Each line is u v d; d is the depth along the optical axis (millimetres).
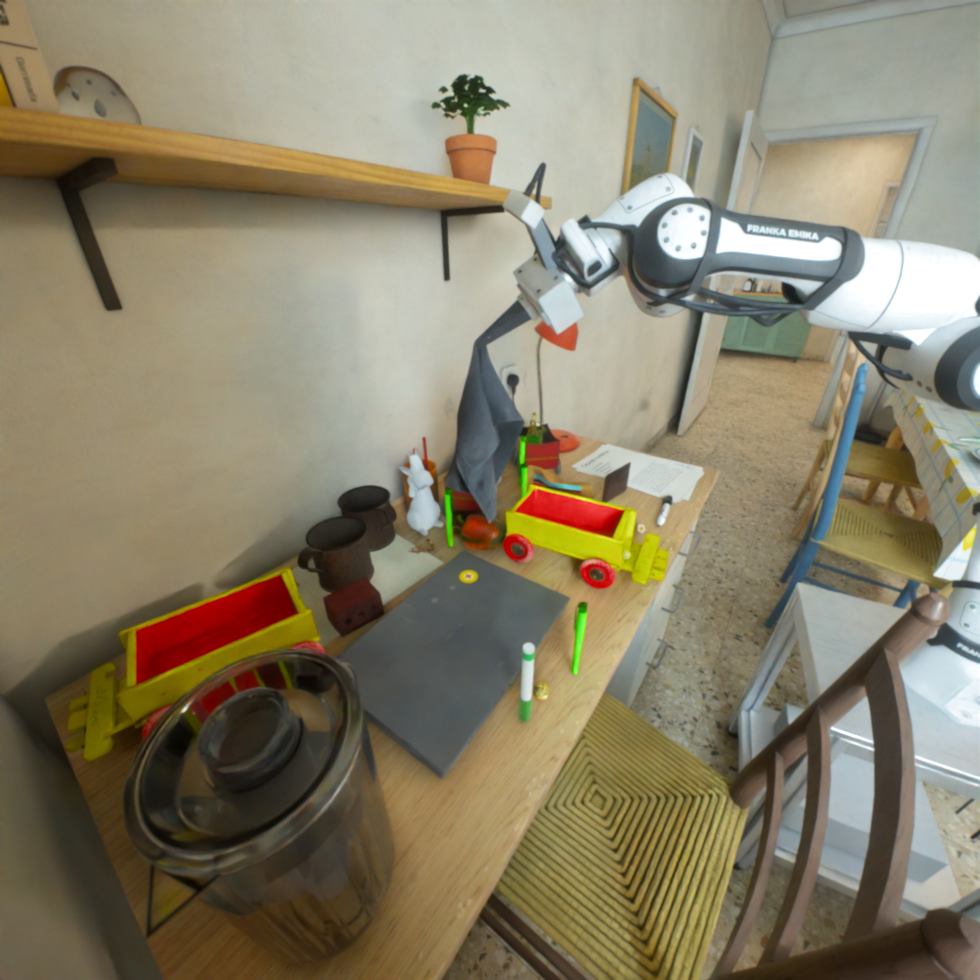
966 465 1142
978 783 591
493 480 729
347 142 684
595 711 844
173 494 630
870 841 345
